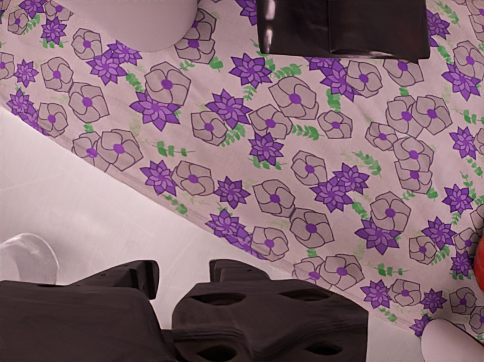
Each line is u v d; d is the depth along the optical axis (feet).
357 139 0.727
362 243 0.753
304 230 0.742
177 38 0.659
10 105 0.670
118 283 0.301
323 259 0.752
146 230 0.724
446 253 0.770
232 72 0.696
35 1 0.645
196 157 0.711
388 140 0.731
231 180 0.721
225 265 0.351
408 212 0.752
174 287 0.742
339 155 0.729
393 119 0.727
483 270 0.693
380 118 0.725
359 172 0.735
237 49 0.691
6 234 0.704
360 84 0.715
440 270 0.774
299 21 0.657
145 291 0.362
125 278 0.320
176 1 0.511
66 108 0.681
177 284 0.741
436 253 0.768
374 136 0.729
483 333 0.807
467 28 0.714
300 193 0.732
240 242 0.736
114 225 0.718
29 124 0.678
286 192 0.730
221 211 0.726
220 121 0.706
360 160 0.732
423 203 0.752
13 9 0.641
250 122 0.710
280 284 0.180
